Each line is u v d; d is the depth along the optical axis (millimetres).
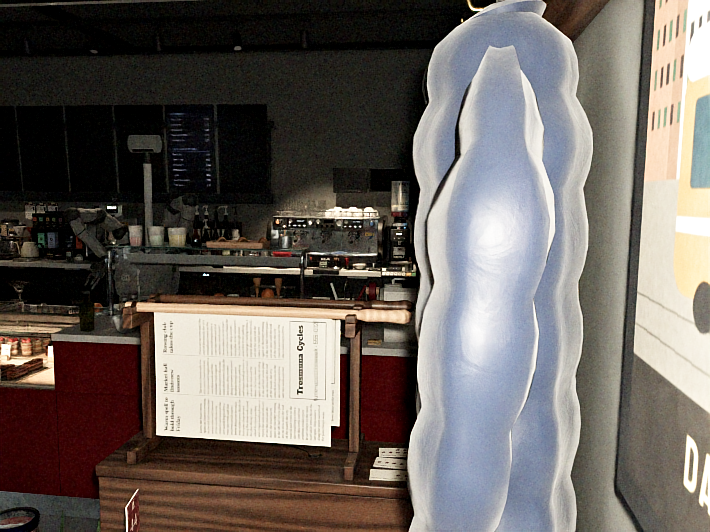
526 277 487
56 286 5407
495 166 491
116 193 5924
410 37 5102
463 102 582
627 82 562
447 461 512
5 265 5418
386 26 4780
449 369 498
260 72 5708
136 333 2895
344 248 5429
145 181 4278
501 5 611
